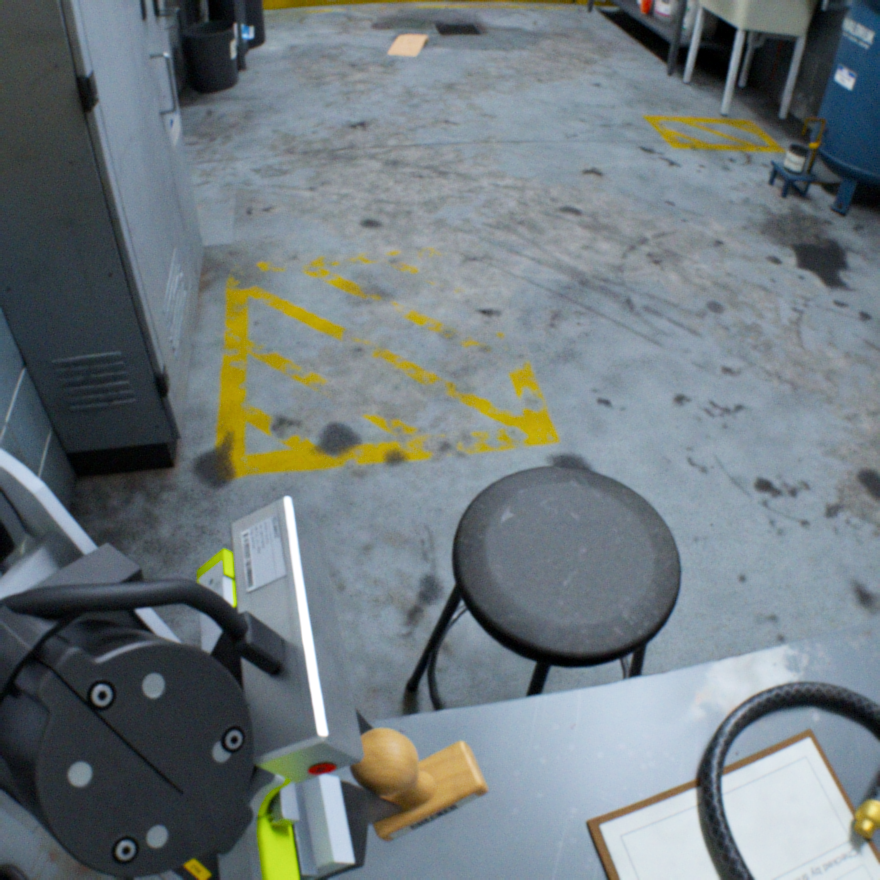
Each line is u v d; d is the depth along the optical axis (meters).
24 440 1.530
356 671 1.510
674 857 0.496
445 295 2.437
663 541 1.021
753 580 1.672
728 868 0.476
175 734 0.169
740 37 3.425
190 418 2.018
